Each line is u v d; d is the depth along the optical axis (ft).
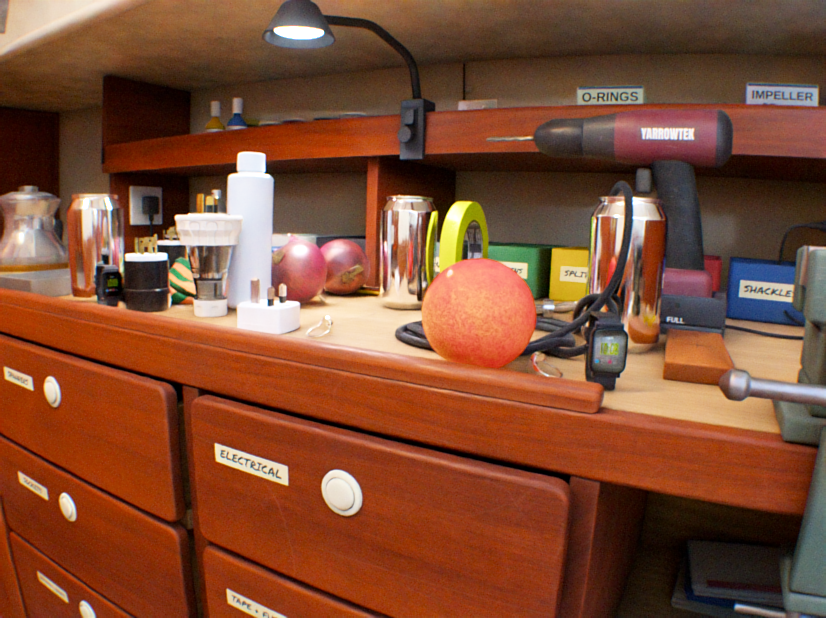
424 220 2.105
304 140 2.859
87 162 4.794
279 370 1.372
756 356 1.520
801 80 2.675
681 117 1.749
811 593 0.824
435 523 1.159
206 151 3.200
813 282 0.729
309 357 1.326
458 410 1.156
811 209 2.752
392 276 2.136
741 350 1.597
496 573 1.106
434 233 2.155
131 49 3.068
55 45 2.861
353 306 2.213
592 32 2.714
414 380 1.200
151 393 1.555
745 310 2.143
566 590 1.098
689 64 2.906
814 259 0.728
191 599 1.658
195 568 1.711
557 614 1.084
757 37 2.488
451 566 1.154
